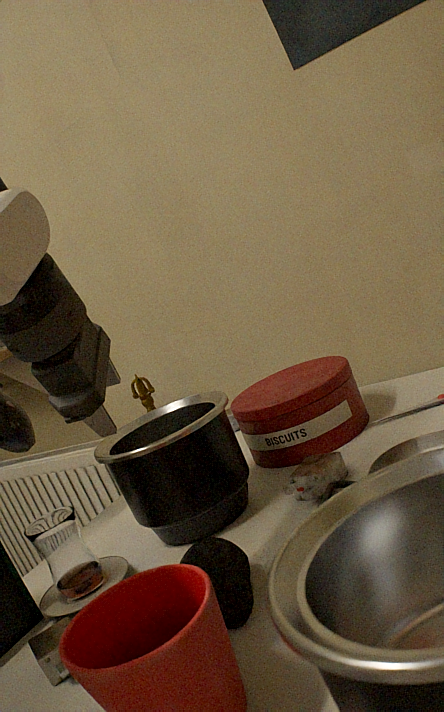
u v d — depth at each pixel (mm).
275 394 774
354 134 818
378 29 748
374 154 814
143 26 919
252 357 1040
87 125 1044
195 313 1069
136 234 1074
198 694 324
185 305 1074
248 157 912
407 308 869
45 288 527
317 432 729
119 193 1061
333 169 852
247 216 950
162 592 406
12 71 1088
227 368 1076
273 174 902
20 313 521
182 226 1019
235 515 656
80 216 1127
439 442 603
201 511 623
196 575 381
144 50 934
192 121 938
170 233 1036
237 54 860
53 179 1129
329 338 952
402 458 613
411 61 743
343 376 750
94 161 1065
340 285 911
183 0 869
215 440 635
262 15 819
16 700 472
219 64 880
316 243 907
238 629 459
